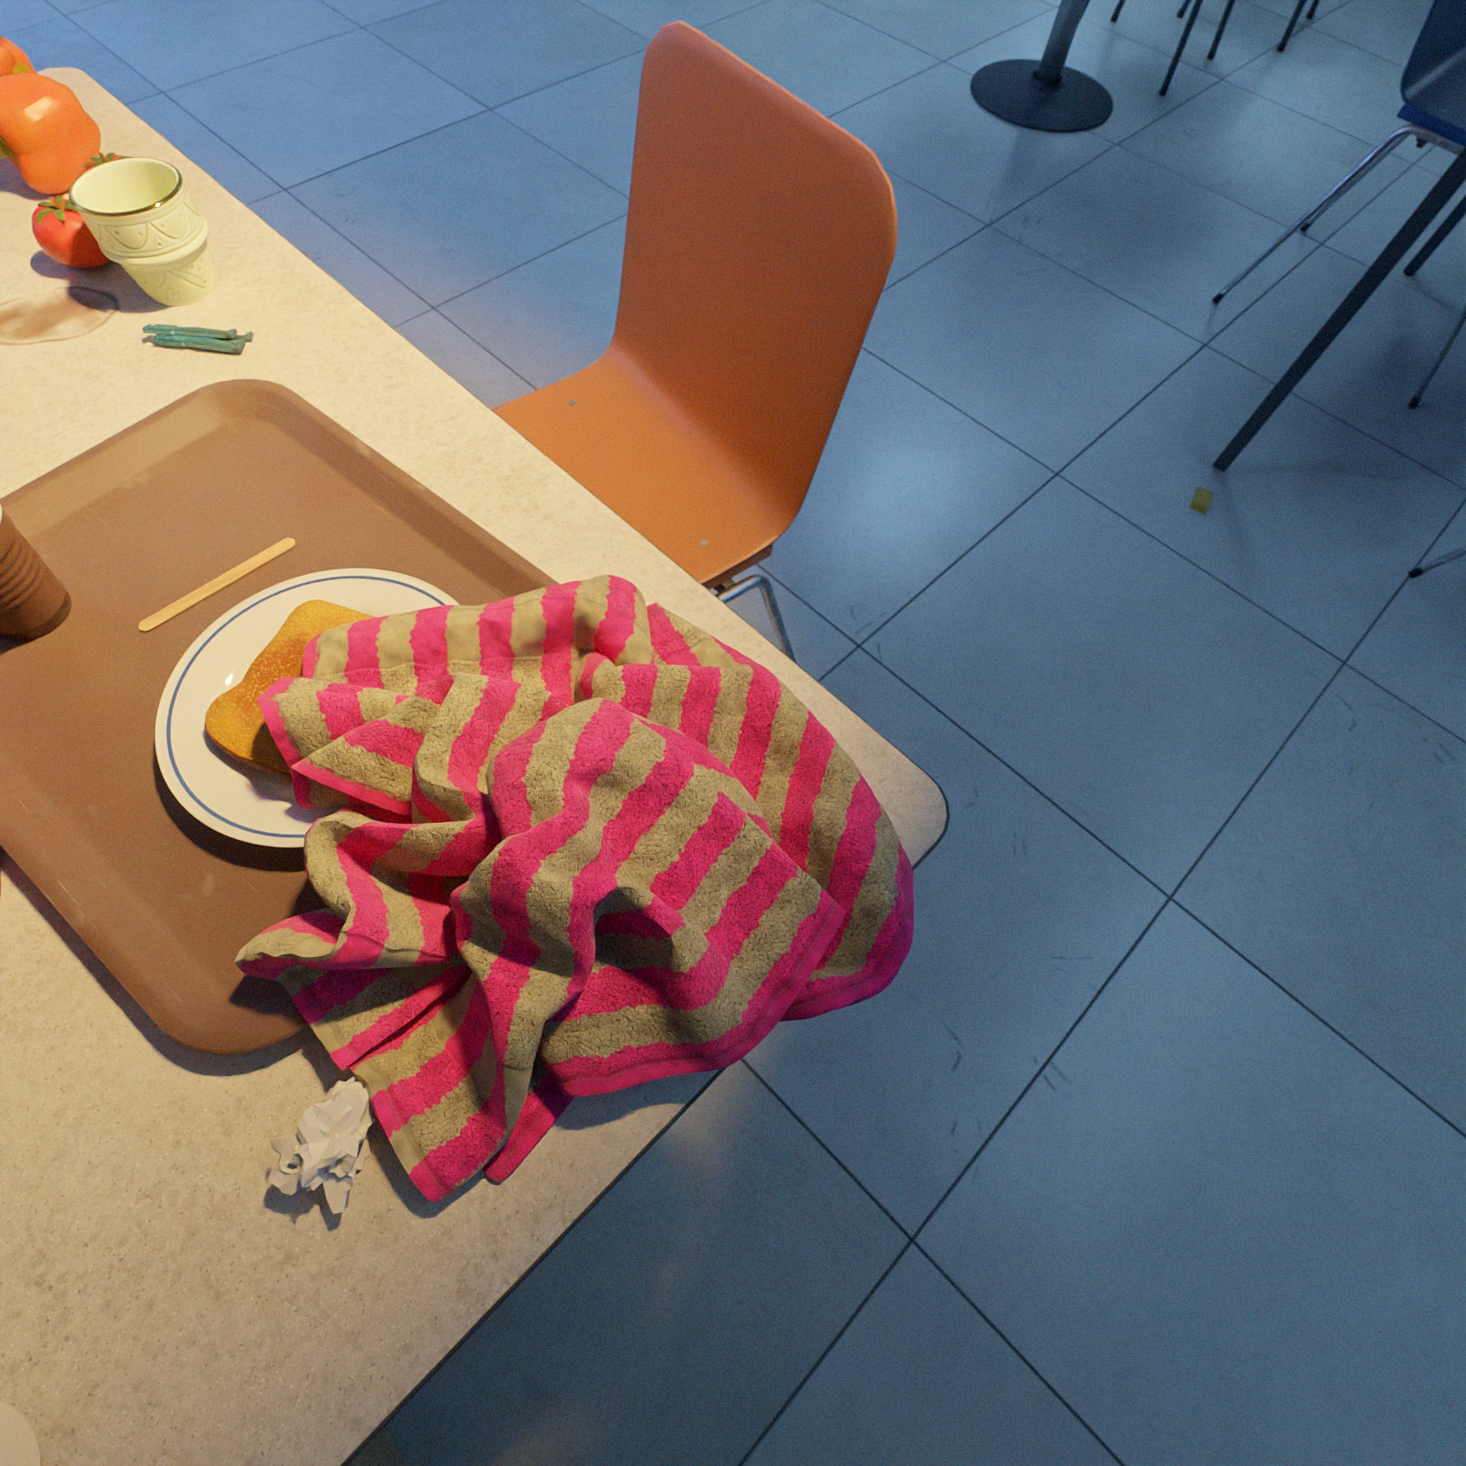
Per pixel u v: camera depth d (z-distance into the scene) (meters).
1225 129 2.348
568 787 0.343
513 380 1.690
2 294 0.631
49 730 0.450
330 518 0.532
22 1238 0.341
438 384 0.603
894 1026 1.107
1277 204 2.163
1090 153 2.246
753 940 0.378
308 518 0.531
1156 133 2.317
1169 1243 0.996
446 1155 0.346
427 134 2.135
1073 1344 0.943
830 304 0.746
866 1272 0.968
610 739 0.356
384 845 0.363
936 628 1.431
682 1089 0.381
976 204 2.093
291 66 2.275
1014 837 1.248
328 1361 0.326
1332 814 1.291
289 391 0.564
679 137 0.805
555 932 0.329
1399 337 1.905
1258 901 1.215
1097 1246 0.992
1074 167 2.206
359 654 0.430
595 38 2.437
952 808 1.267
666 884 0.368
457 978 0.388
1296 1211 1.019
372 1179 0.357
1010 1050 1.098
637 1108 0.376
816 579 1.471
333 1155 0.332
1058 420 1.708
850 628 1.422
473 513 0.544
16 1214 0.345
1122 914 1.196
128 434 0.538
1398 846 1.270
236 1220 0.347
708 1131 1.035
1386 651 1.454
